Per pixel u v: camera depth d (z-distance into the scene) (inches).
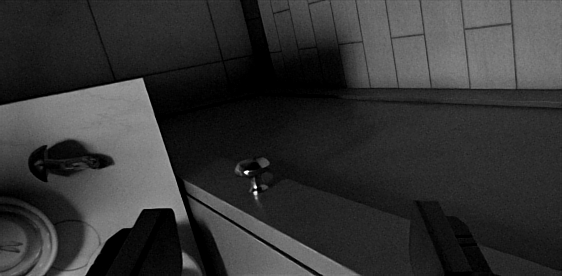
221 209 18.88
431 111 29.55
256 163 18.03
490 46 30.69
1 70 45.26
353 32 41.69
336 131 28.62
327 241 13.27
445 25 33.10
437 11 33.26
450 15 32.45
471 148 20.59
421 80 36.87
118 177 20.74
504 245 12.05
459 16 31.87
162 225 4.84
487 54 31.09
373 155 22.15
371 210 14.90
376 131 26.81
